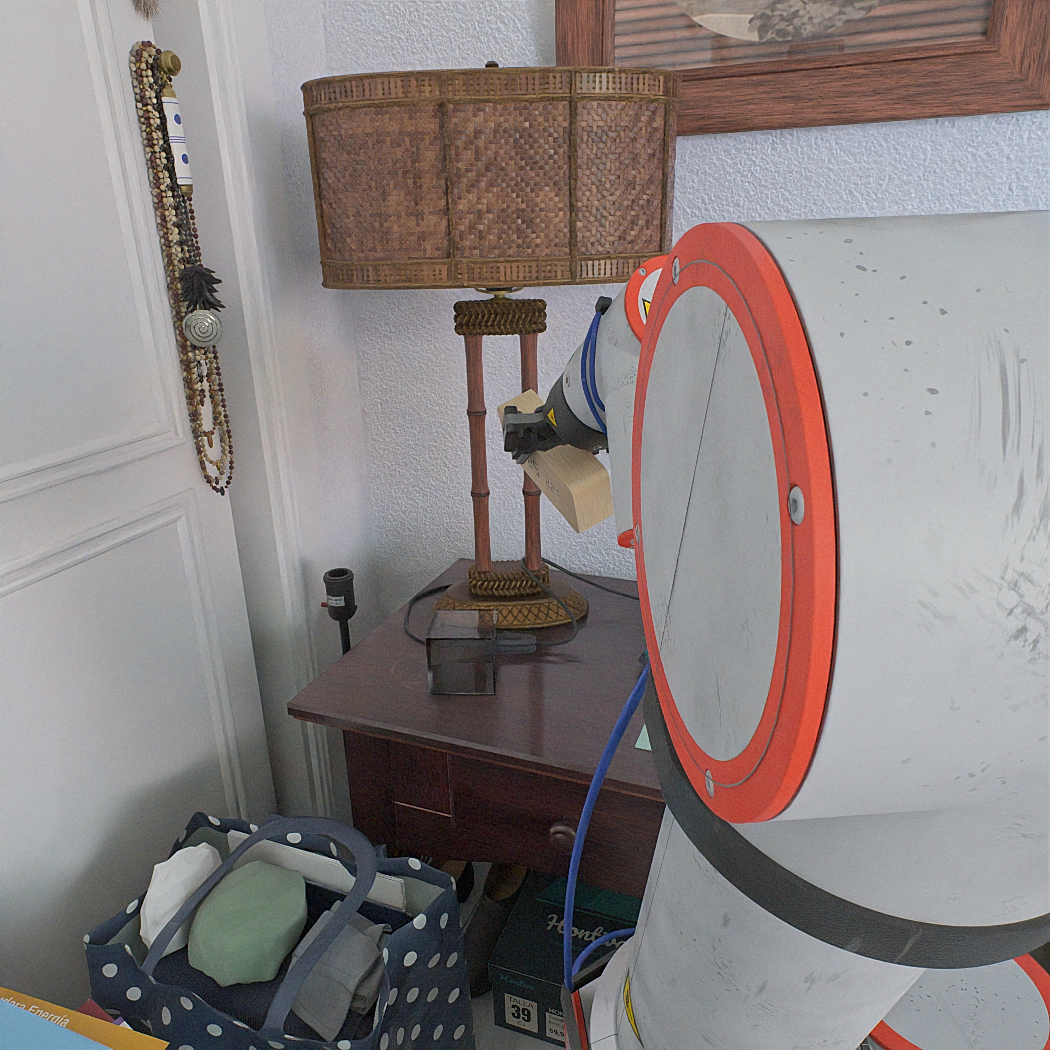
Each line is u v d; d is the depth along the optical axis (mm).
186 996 812
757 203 1072
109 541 978
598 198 910
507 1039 1182
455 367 1311
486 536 1139
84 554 946
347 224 933
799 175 1044
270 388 1159
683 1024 300
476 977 1238
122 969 855
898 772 128
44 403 888
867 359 116
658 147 922
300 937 978
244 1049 806
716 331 147
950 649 116
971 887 164
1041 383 116
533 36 1107
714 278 146
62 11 865
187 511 1094
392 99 868
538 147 884
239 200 1072
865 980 230
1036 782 135
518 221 908
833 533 111
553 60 1107
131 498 1008
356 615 1461
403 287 933
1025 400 115
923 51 939
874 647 115
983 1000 440
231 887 857
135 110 958
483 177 894
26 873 932
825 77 983
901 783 131
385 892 914
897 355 117
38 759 929
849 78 974
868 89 968
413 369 1341
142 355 1001
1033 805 143
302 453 1240
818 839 172
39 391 881
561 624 1142
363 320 1345
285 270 1160
